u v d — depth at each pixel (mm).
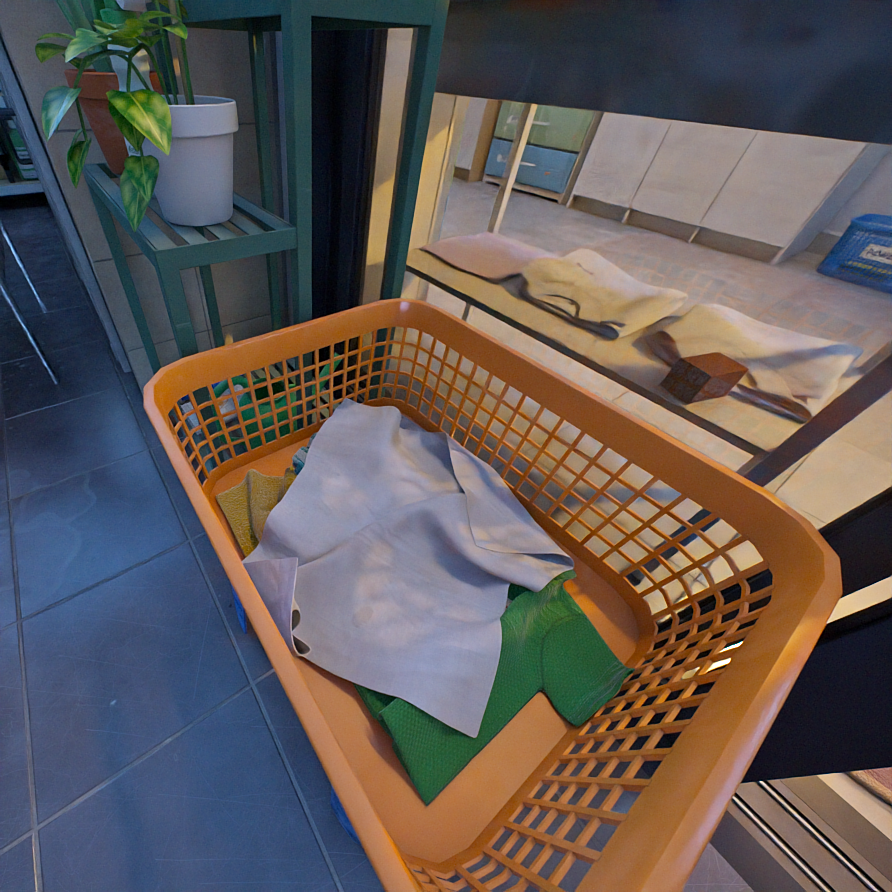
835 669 371
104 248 760
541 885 191
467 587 400
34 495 848
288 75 348
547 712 333
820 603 236
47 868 465
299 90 353
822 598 238
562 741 315
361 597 388
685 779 183
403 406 601
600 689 332
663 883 153
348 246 768
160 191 400
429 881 234
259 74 662
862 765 381
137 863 470
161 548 767
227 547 251
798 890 466
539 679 347
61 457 927
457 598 390
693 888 469
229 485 497
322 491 456
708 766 180
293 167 394
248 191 838
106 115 516
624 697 305
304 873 468
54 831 487
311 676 347
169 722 570
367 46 566
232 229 867
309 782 527
